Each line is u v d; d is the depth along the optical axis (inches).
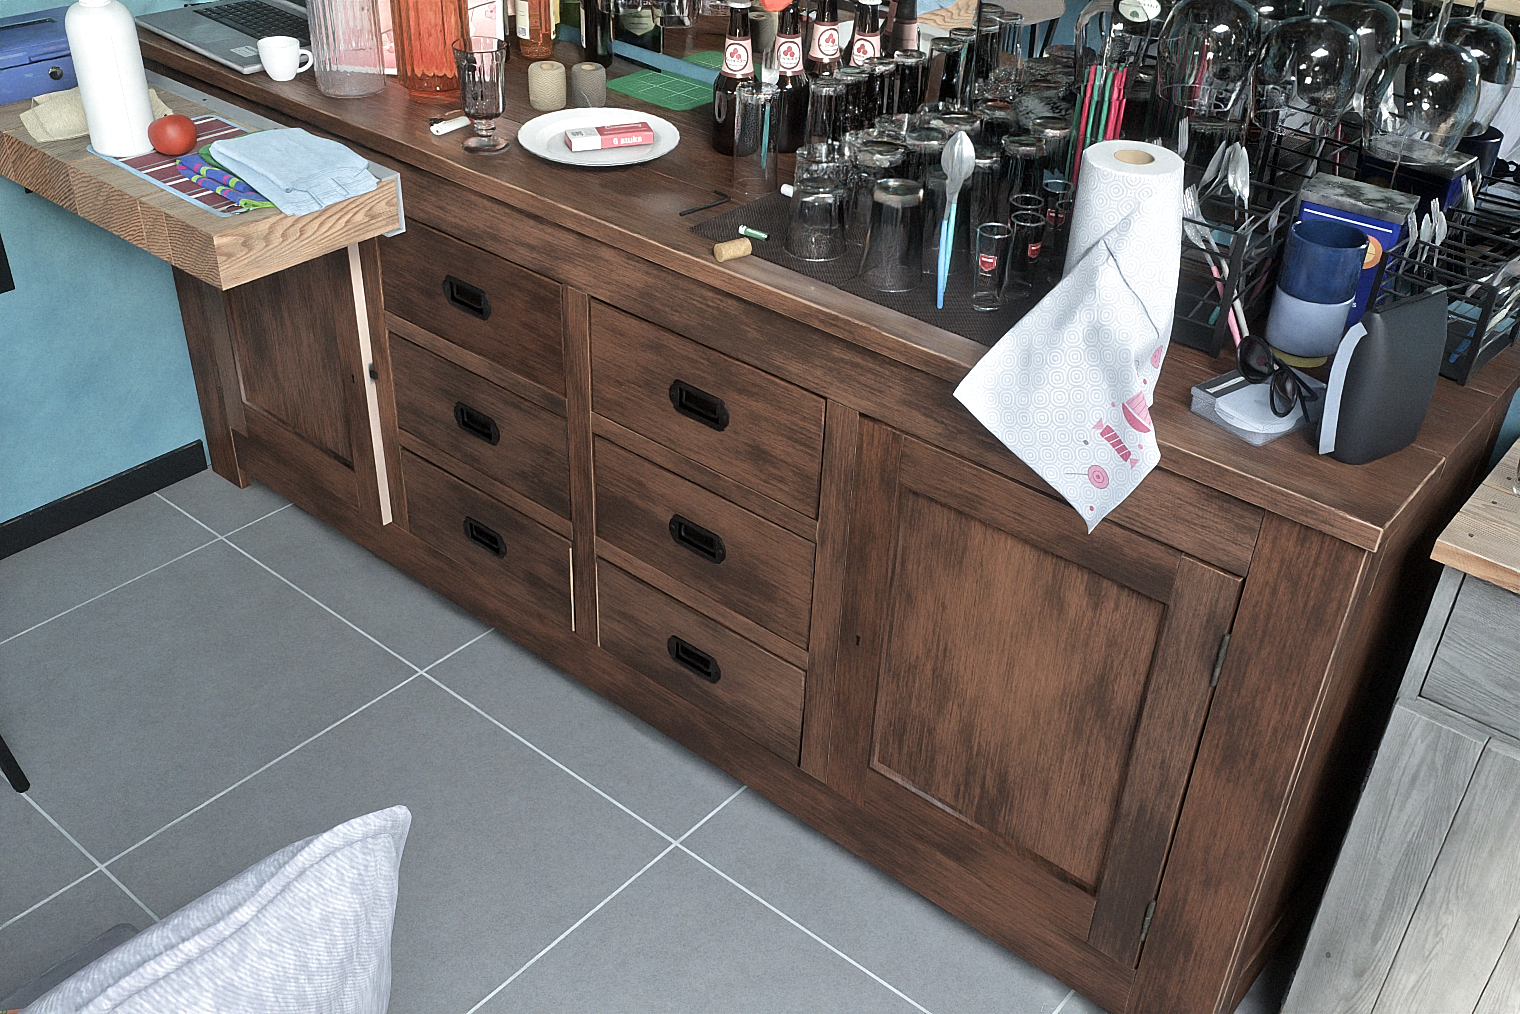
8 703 96.68
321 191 78.01
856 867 87.79
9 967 79.48
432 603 107.23
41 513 110.51
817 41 84.65
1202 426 60.85
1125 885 72.42
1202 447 59.44
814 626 79.70
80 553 110.58
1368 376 56.37
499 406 90.30
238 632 103.64
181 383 116.17
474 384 91.05
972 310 68.76
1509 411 71.00
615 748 95.42
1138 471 60.25
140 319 111.19
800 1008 79.30
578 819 90.12
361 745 94.73
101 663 100.33
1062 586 67.69
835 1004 79.60
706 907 84.80
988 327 67.36
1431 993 67.86
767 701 85.05
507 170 81.27
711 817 90.70
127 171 79.97
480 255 85.24
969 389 63.98
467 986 79.64
